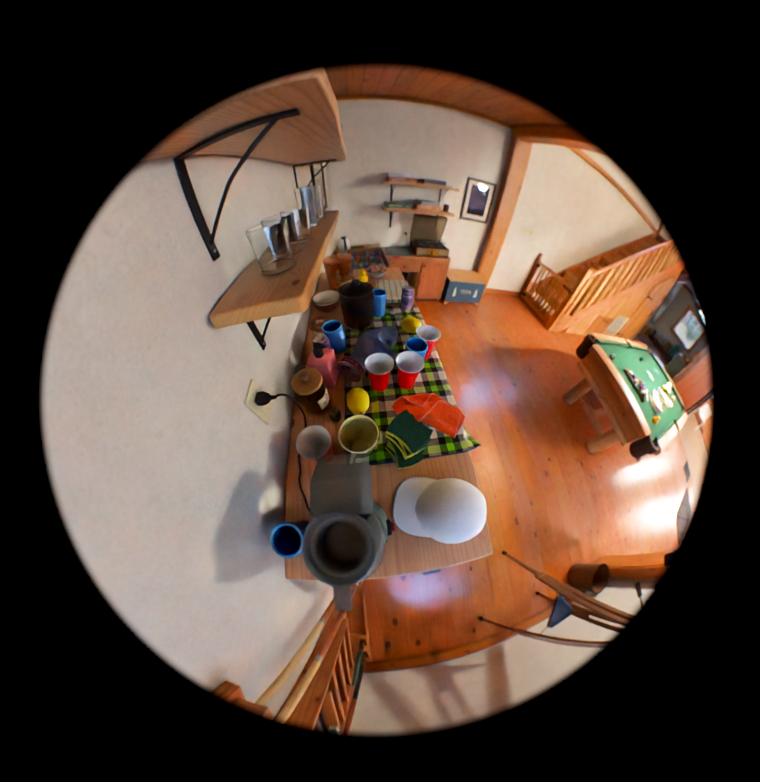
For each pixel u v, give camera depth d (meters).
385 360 0.641
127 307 0.112
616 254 1.653
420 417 0.622
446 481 0.467
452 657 0.606
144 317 0.139
